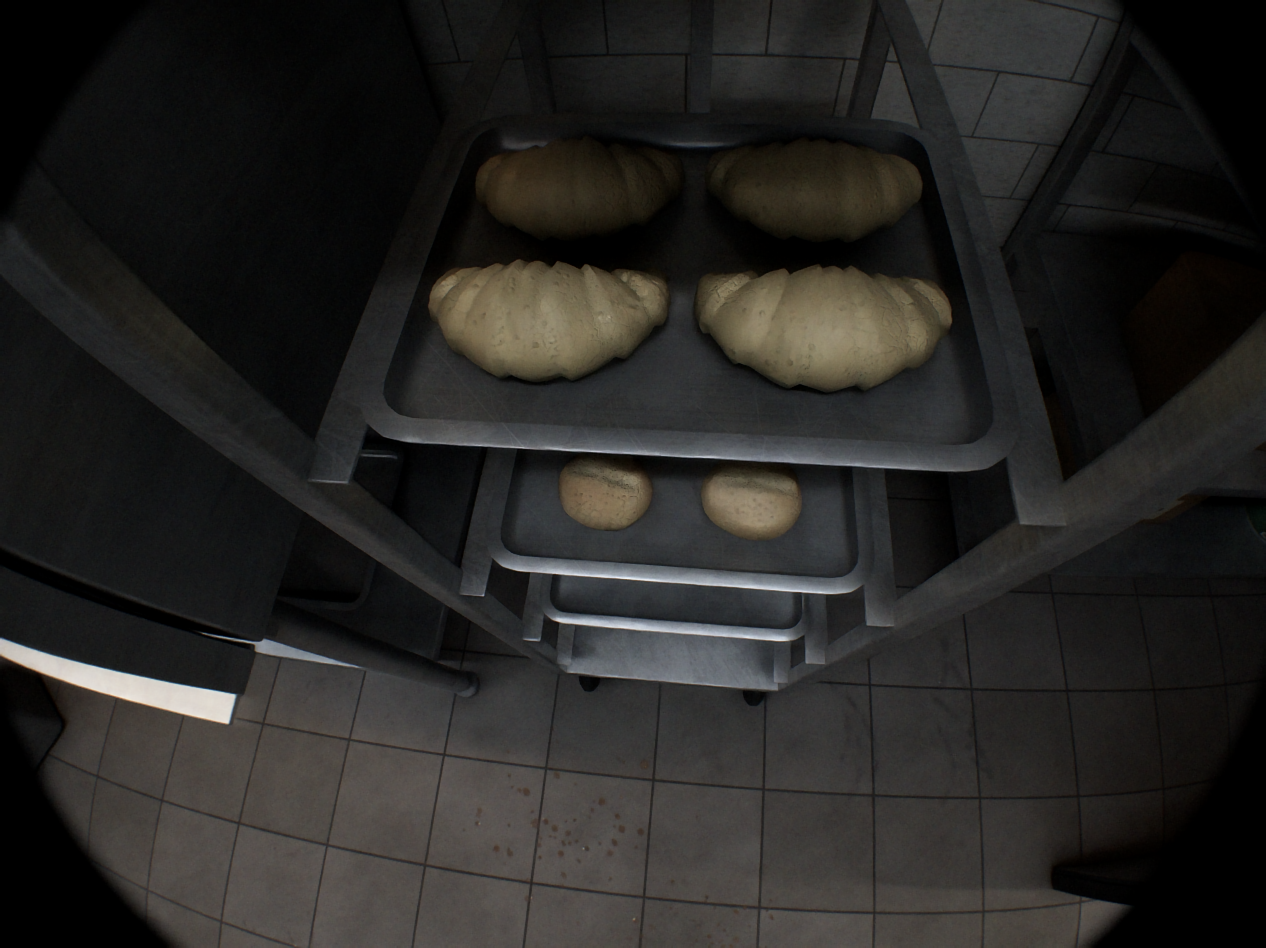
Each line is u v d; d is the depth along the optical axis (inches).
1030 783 38.83
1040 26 23.76
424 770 42.22
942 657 43.50
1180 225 32.00
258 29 16.71
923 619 15.80
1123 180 30.24
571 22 26.82
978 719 41.23
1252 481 25.80
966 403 11.35
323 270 22.08
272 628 21.29
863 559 18.52
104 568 13.37
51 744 43.47
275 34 17.55
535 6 22.61
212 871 39.06
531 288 11.02
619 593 28.37
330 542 41.52
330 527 13.02
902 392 11.66
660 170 13.50
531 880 38.50
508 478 20.65
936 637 44.22
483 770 42.05
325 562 40.84
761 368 11.29
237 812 41.14
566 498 19.31
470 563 19.41
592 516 19.12
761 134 14.97
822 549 19.52
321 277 22.00
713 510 19.20
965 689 42.29
